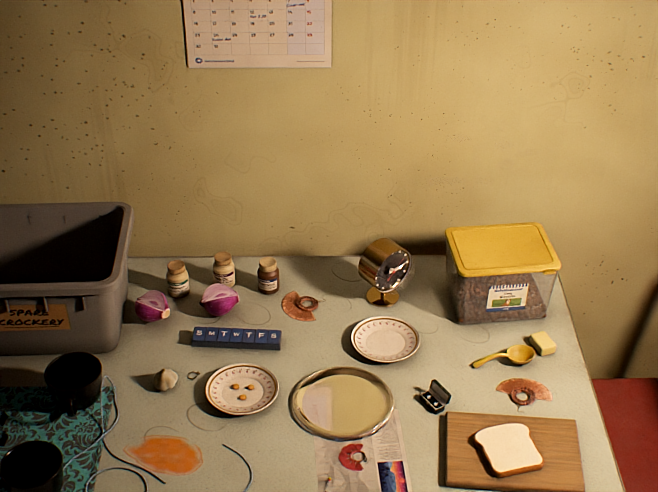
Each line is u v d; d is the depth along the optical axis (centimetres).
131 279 233.4
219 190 235.6
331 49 215.2
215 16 210.0
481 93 221.9
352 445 193.1
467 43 214.9
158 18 210.5
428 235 244.0
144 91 220.3
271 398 201.1
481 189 236.6
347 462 189.8
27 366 210.1
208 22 210.8
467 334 219.0
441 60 217.1
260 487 185.1
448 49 215.6
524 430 192.7
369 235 243.8
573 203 239.3
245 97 221.6
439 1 209.3
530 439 190.9
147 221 240.4
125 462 189.6
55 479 177.8
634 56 217.2
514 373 209.4
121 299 217.6
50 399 202.4
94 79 218.4
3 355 212.2
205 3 208.3
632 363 269.6
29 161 230.2
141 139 227.3
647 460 228.7
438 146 229.6
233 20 210.6
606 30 213.5
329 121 225.4
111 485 185.2
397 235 243.9
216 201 237.4
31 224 223.0
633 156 231.9
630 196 238.3
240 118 224.6
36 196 235.8
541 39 214.6
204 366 210.5
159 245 244.5
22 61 215.6
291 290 230.6
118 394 203.8
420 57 216.6
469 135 228.0
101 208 221.8
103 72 217.5
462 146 229.7
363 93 221.5
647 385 248.0
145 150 229.0
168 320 222.0
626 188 237.0
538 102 223.4
